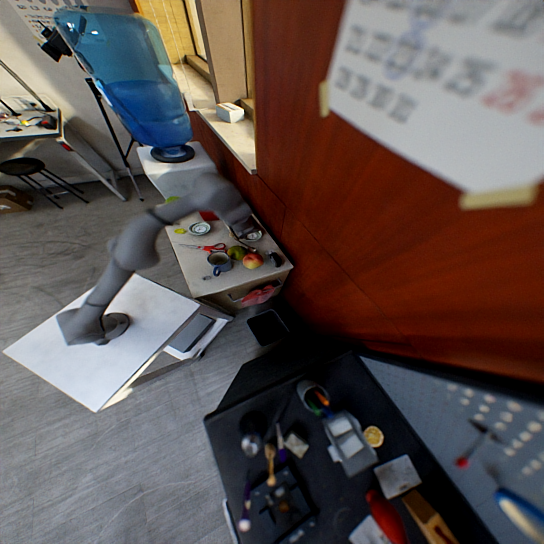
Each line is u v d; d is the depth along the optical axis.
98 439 0.980
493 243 0.194
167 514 0.862
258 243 0.799
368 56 0.208
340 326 0.684
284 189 0.550
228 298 0.880
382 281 0.370
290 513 0.367
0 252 1.535
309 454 0.423
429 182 0.218
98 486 0.893
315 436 0.440
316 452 0.425
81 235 1.684
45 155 1.750
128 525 0.837
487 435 0.249
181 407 1.075
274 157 0.511
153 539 0.822
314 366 0.514
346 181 0.327
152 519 0.851
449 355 0.313
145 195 2.033
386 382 0.457
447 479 0.410
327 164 0.348
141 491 0.894
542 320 0.189
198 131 1.234
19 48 1.205
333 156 0.326
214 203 0.313
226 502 0.416
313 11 0.239
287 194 0.549
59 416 1.018
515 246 0.181
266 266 0.738
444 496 0.402
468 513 0.391
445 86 0.166
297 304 1.129
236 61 0.774
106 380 0.482
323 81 0.274
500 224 0.182
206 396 1.111
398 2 0.169
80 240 1.654
